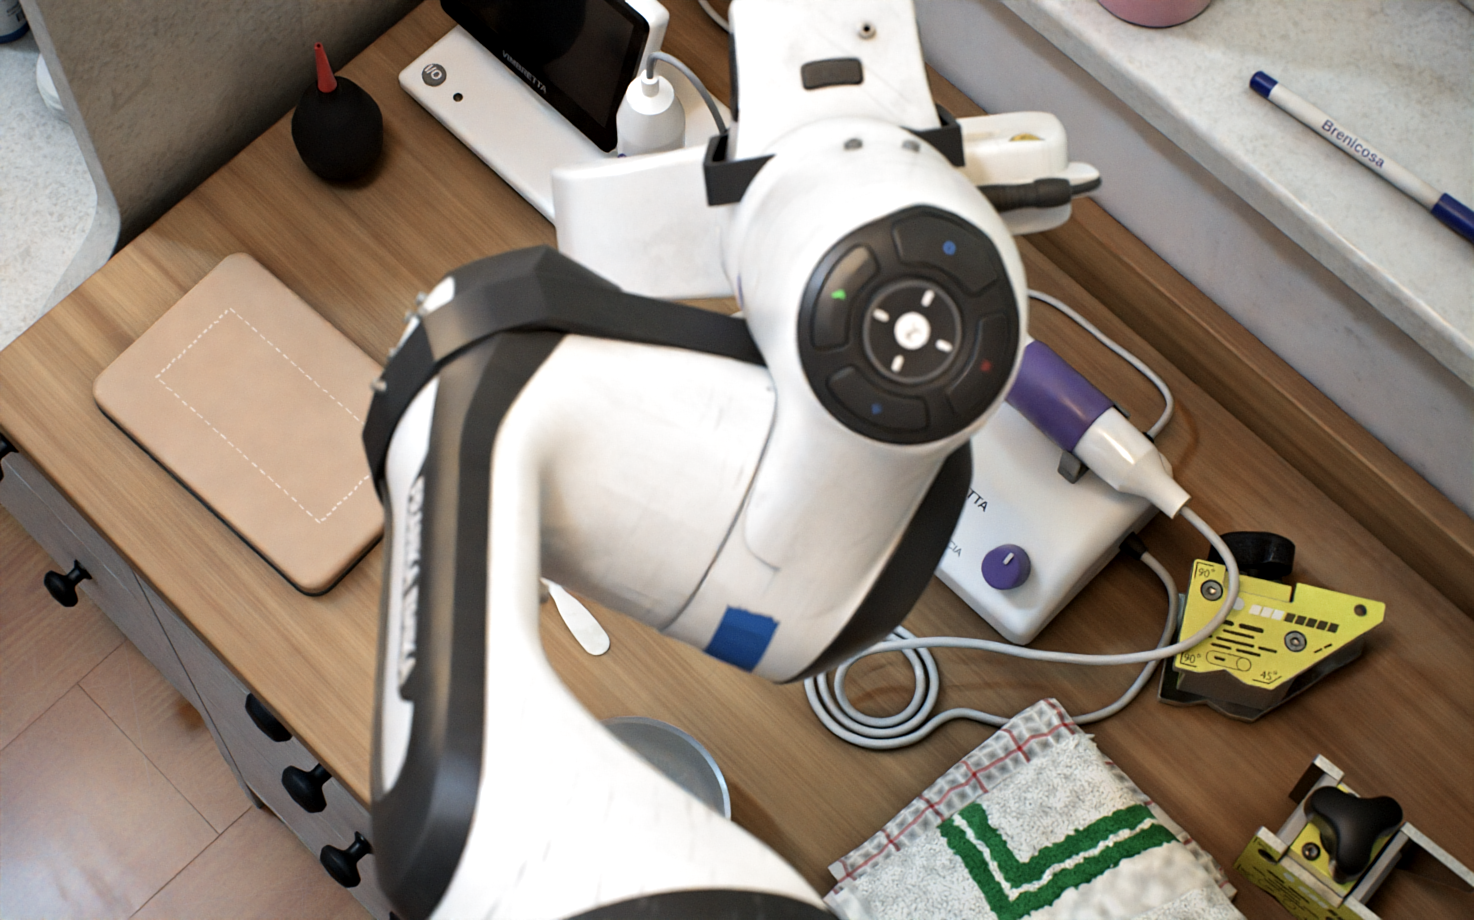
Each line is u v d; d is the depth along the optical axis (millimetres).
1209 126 1234
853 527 815
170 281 1458
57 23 1294
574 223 981
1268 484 1411
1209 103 1239
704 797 1326
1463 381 1210
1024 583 1343
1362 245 1209
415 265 1462
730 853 683
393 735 731
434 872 689
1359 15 1260
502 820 683
